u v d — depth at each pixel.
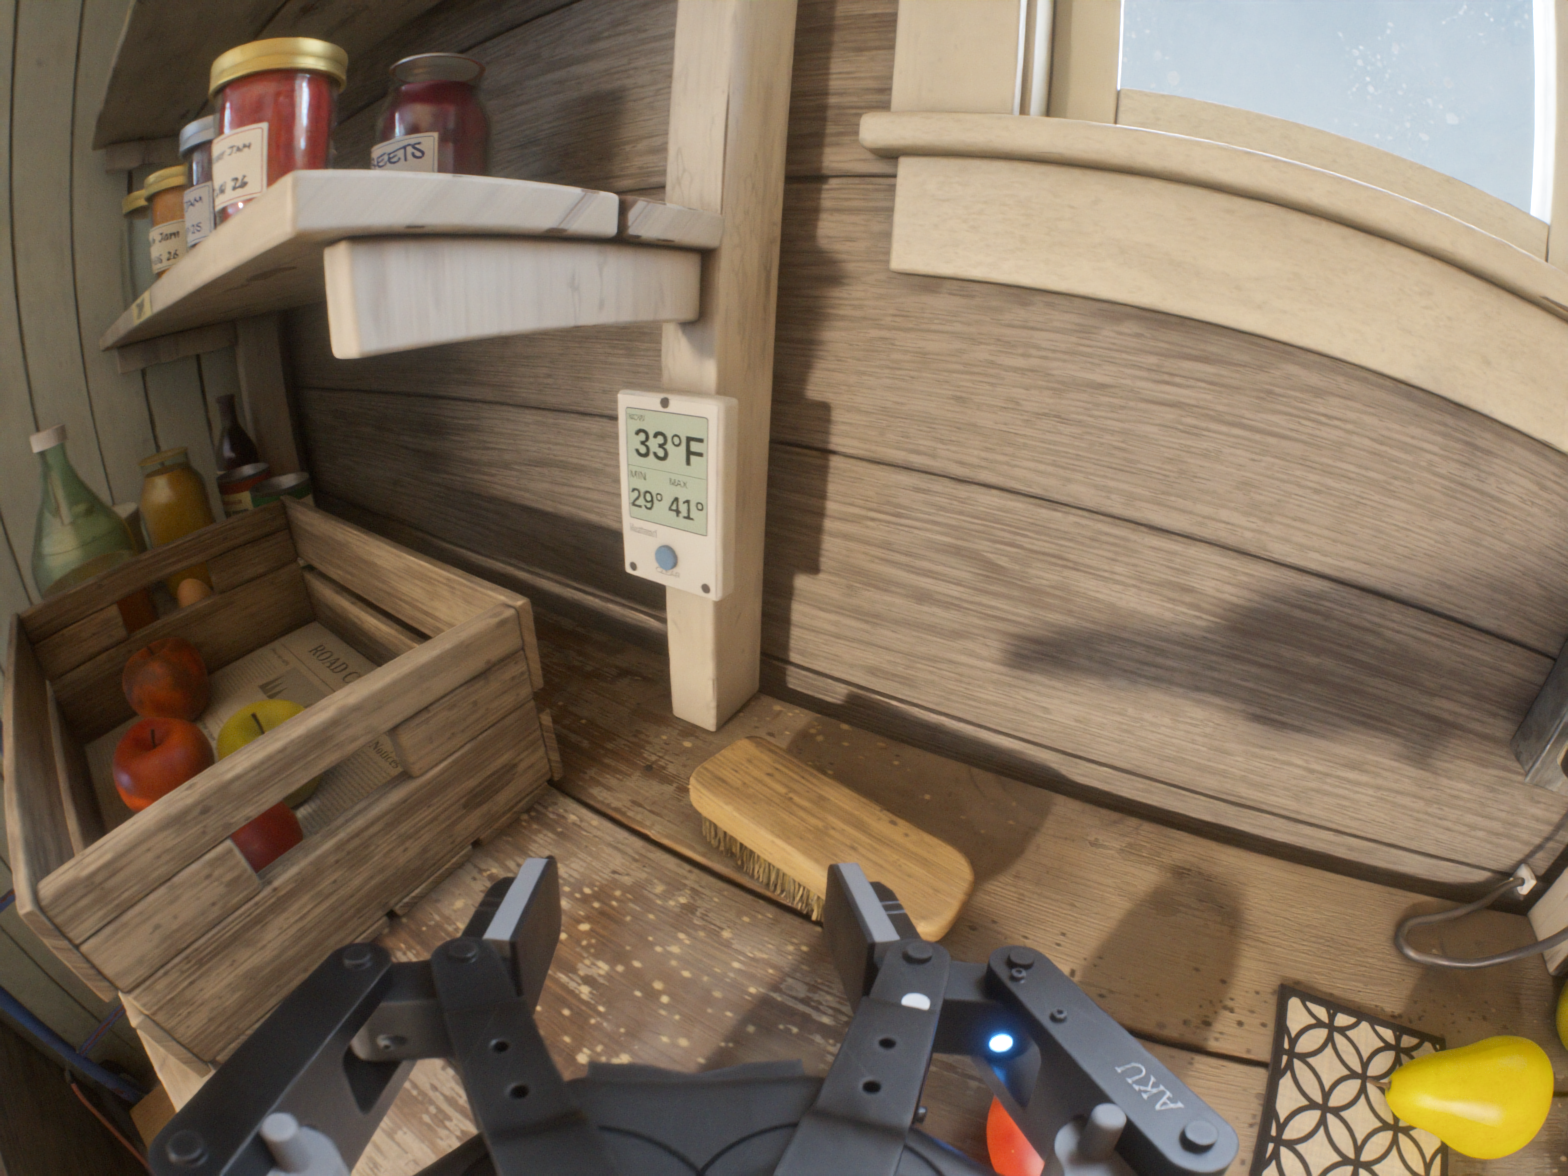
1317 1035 0.205
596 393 0.466
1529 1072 0.099
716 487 0.311
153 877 0.136
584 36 0.333
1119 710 0.375
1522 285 0.145
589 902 0.289
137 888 0.129
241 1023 0.167
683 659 0.403
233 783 0.170
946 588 0.400
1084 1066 0.068
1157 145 0.215
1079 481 0.332
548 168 0.397
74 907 0.103
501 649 0.294
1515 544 0.208
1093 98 0.282
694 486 0.317
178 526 0.474
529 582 0.608
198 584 0.454
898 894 0.260
